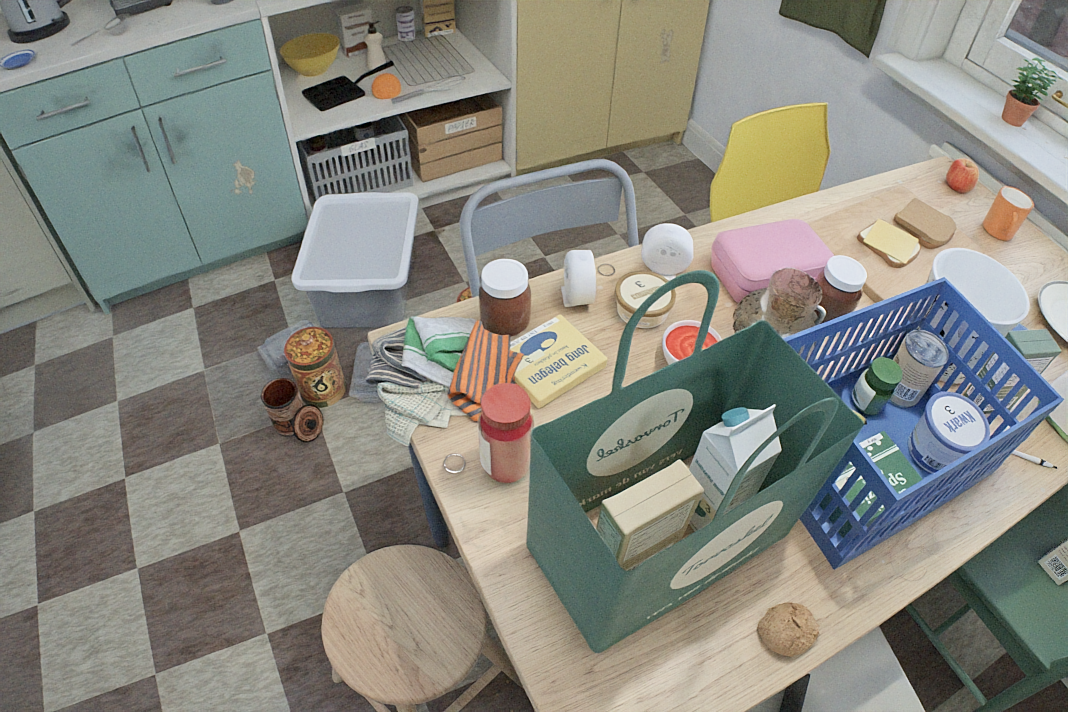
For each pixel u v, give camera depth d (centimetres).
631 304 113.4
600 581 68.4
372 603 116.7
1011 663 149.3
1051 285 124.1
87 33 167.3
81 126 171.4
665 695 78.5
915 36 165.4
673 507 75.6
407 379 104.0
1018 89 146.3
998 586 116.8
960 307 95.4
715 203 164.2
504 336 110.6
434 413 102.9
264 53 181.9
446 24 250.0
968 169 141.6
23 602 155.1
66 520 170.8
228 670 148.7
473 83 227.3
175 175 195.8
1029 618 112.5
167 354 209.3
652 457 92.7
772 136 162.4
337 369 192.6
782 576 88.2
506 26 214.9
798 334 88.8
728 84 248.4
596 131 260.2
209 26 168.6
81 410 194.5
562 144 257.8
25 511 171.7
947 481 81.8
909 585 86.8
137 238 204.3
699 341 75.7
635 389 75.8
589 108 250.4
